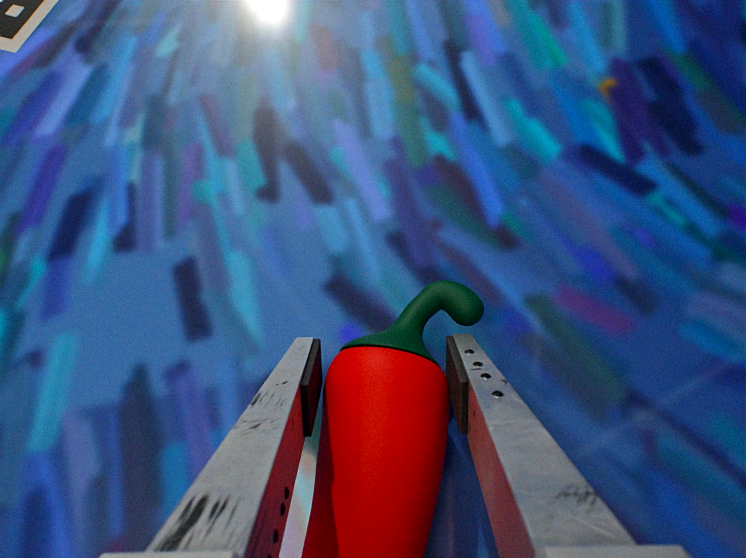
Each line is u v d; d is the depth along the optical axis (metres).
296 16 0.272
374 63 0.256
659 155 0.225
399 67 0.254
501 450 0.110
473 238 0.215
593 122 0.234
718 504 0.171
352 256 0.215
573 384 0.189
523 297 0.203
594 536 0.086
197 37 0.270
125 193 0.234
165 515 0.180
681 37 0.250
